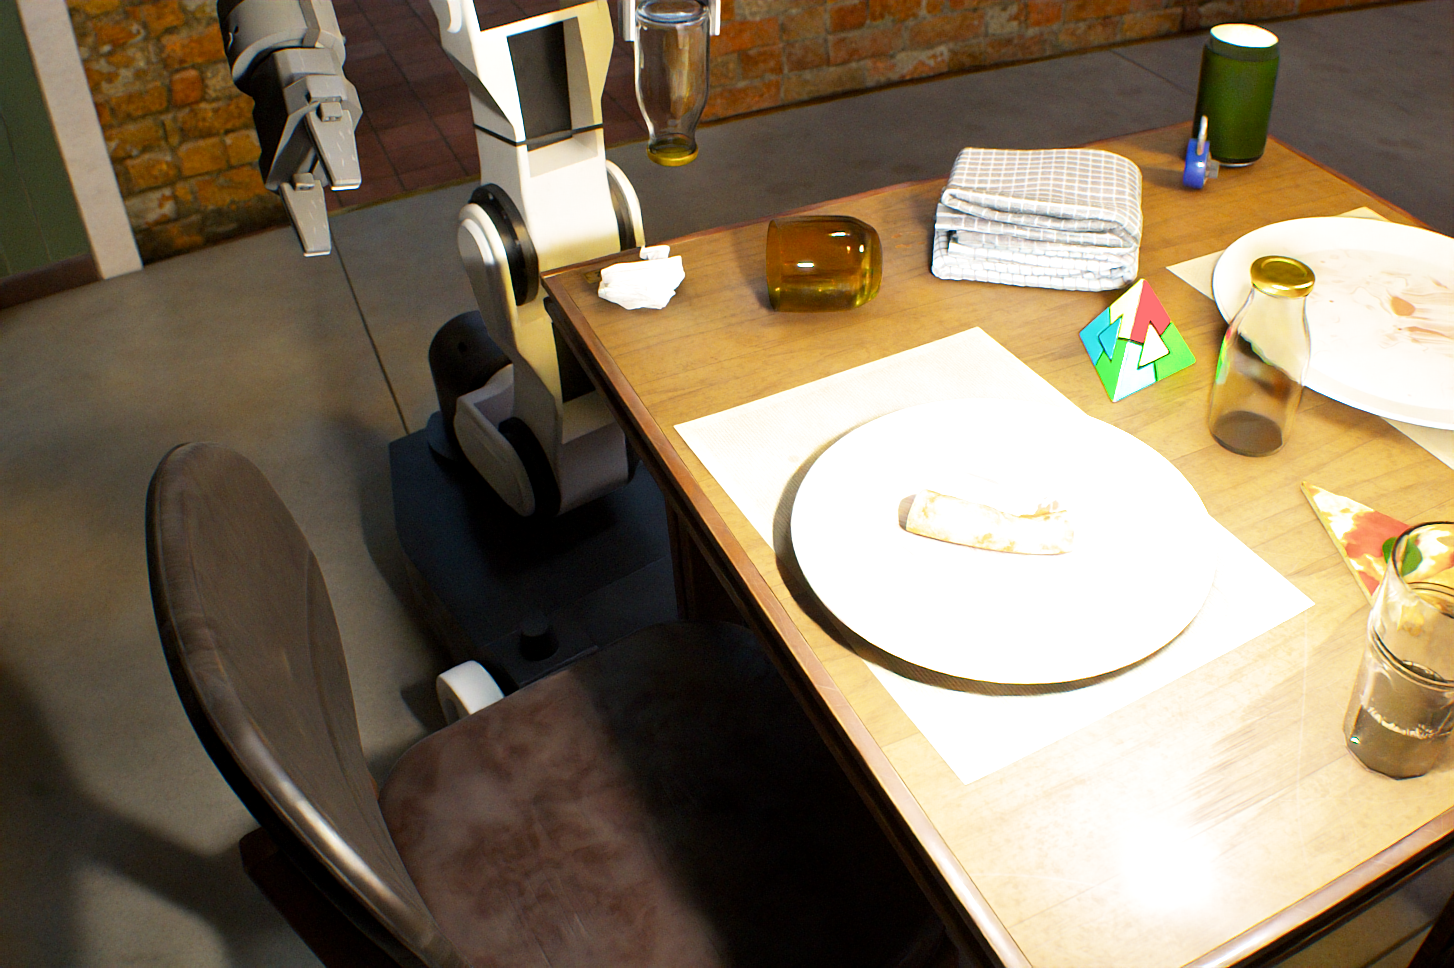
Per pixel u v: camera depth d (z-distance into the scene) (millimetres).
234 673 647
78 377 2422
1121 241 1030
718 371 993
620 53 3656
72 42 2419
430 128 3291
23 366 2469
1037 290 1071
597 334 1042
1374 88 3354
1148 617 744
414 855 991
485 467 1690
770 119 3221
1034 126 3143
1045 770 680
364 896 588
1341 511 824
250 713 614
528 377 1526
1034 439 888
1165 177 1237
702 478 890
